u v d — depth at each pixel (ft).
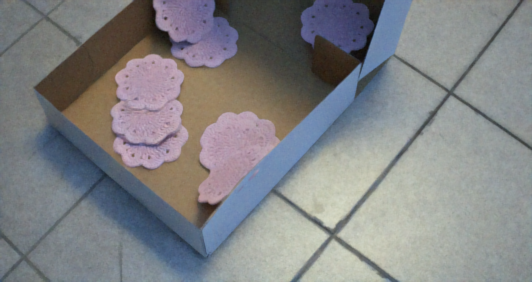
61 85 3.524
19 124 3.640
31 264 3.258
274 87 3.765
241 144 3.557
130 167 3.509
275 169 3.352
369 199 3.455
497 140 3.632
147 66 3.796
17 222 3.359
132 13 3.678
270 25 3.952
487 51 3.925
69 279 3.221
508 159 3.576
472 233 3.369
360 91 3.748
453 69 3.853
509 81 3.824
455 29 3.997
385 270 3.274
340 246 3.332
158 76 3.755
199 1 3.863
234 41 3.898
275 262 3.288
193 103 3.708
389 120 3.680
